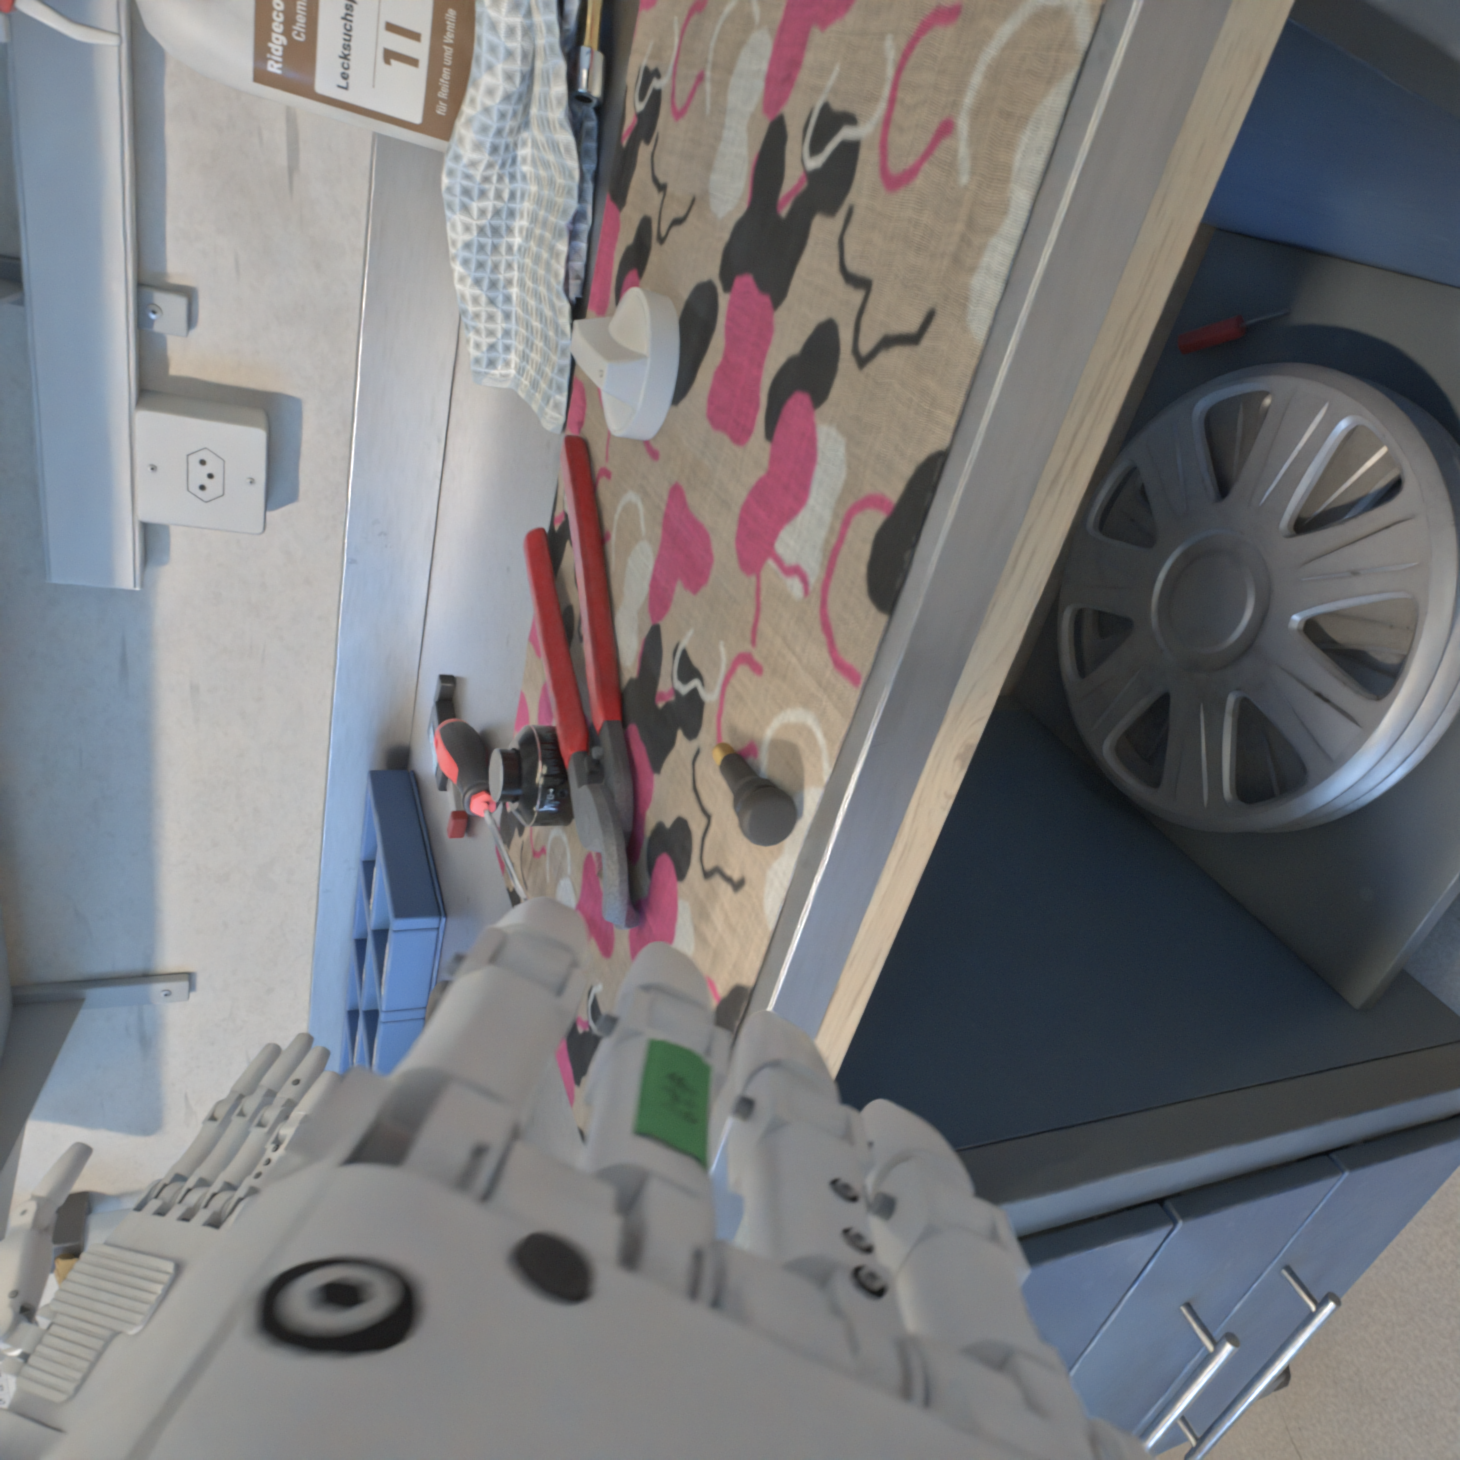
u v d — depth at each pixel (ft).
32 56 1.950
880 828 0.980
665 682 1.322
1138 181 0.716
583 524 1.528
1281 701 2.703
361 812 3.220
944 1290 0.355
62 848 2.952
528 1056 0.337
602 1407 0.184
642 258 1.424
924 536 0.843
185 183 2.247
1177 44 0.673
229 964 3.399
